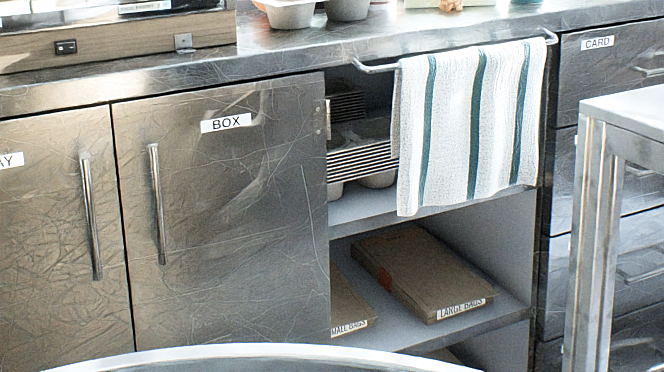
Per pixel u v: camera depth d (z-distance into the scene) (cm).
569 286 88.2
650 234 124.3
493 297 124.9
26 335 84.5
